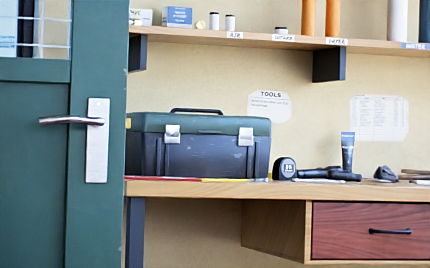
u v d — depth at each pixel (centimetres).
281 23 373.6
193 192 301.7
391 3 369.3
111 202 225.4
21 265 222.9
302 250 315.2
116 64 226.0
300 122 375.2
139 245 300.4
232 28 354.6
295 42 347.2
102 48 225.4
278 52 373.2
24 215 223.1
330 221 316.2
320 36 377.6
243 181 317.2
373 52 373.4
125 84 226.3
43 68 222.7
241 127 338.0
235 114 368.7
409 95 386.5
